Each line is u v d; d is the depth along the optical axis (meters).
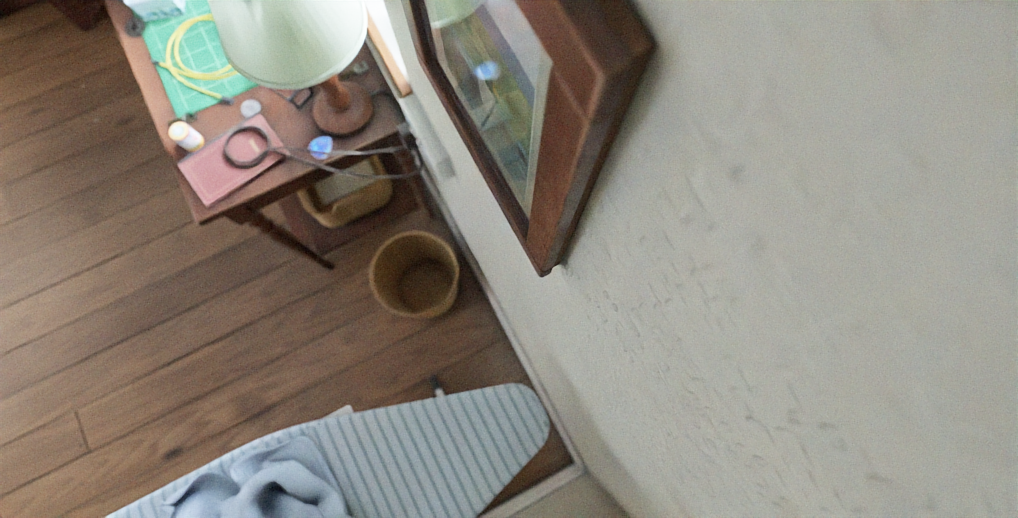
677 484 0.482
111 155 1.941
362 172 1.706
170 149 1.133
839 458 0.194
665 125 0.194
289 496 0.800
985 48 0.087
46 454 1.691
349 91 1.136
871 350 0.149
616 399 0.562
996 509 0.134
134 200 1.901
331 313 1.811
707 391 0.290
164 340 1.782
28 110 1.981
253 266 1.847
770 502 0.282
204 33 1.199
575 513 1.256
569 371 0.829
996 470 0.128
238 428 1.717
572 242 0.410
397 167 1.729
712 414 0.300
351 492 0.862
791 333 0.183
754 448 0.266
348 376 1.761
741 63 0.142
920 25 0.095
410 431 0.886
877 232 0.127
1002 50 0.085
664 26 0.166
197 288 1.826
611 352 0.472
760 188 0.160
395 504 0.859
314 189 1.699
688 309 0.258
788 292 0.173
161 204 1.898
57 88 2.005
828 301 0.156
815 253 0.151
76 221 1.879
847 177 0.127
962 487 0.142
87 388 1.742
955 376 0.126
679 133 0.188
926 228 0.114
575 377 0.795
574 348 0.664
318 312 1.811
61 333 1.784
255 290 1.827
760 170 0.156
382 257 1.612
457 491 0.865
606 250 0.337
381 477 0.868
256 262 1.851
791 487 0.247
